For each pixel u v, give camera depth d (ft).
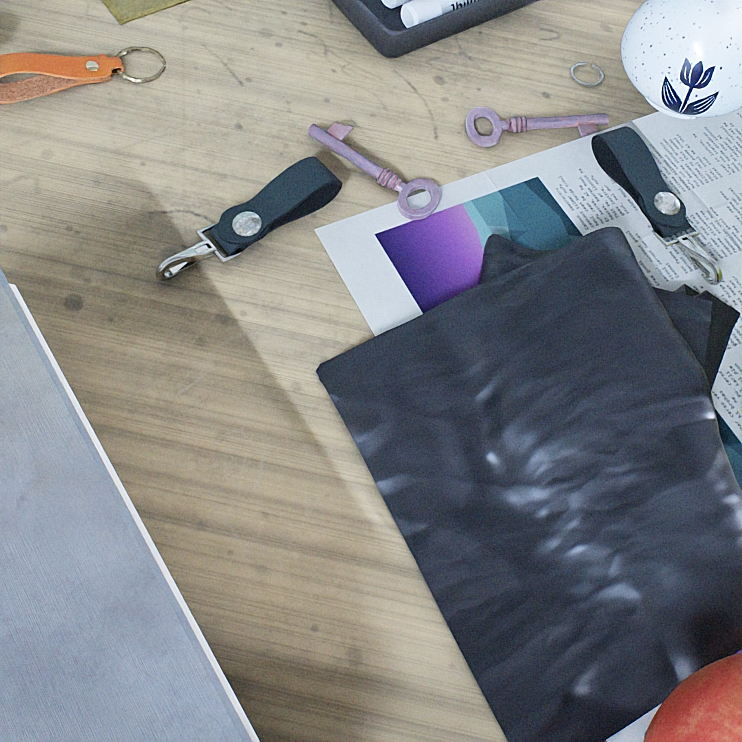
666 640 1.357
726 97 1.915
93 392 1.524
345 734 1.262
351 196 1.827
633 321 1.578
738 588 1.378
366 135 1.929
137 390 1.534
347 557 1.405
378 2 2.168
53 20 2.042
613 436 1.472
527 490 1.466
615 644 1.356
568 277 1.644
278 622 1.339
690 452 1.457
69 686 0.998
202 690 1.008
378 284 1.707
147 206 1.763
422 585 1.391
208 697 1.005
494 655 1.332
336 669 1.310
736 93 1.917
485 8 2.136
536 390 1.517
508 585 1.394
